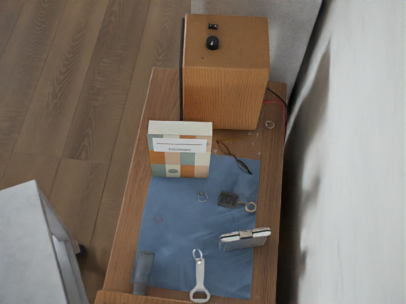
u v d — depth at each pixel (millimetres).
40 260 1072
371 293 589
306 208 1060
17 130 1896
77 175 1809
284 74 1342
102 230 1709
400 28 608
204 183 1128
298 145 1277
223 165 1152
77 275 1428
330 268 795
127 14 2204
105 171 1821
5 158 1835
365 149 688
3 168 1815
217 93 1057
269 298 1007
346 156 785
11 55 2073
